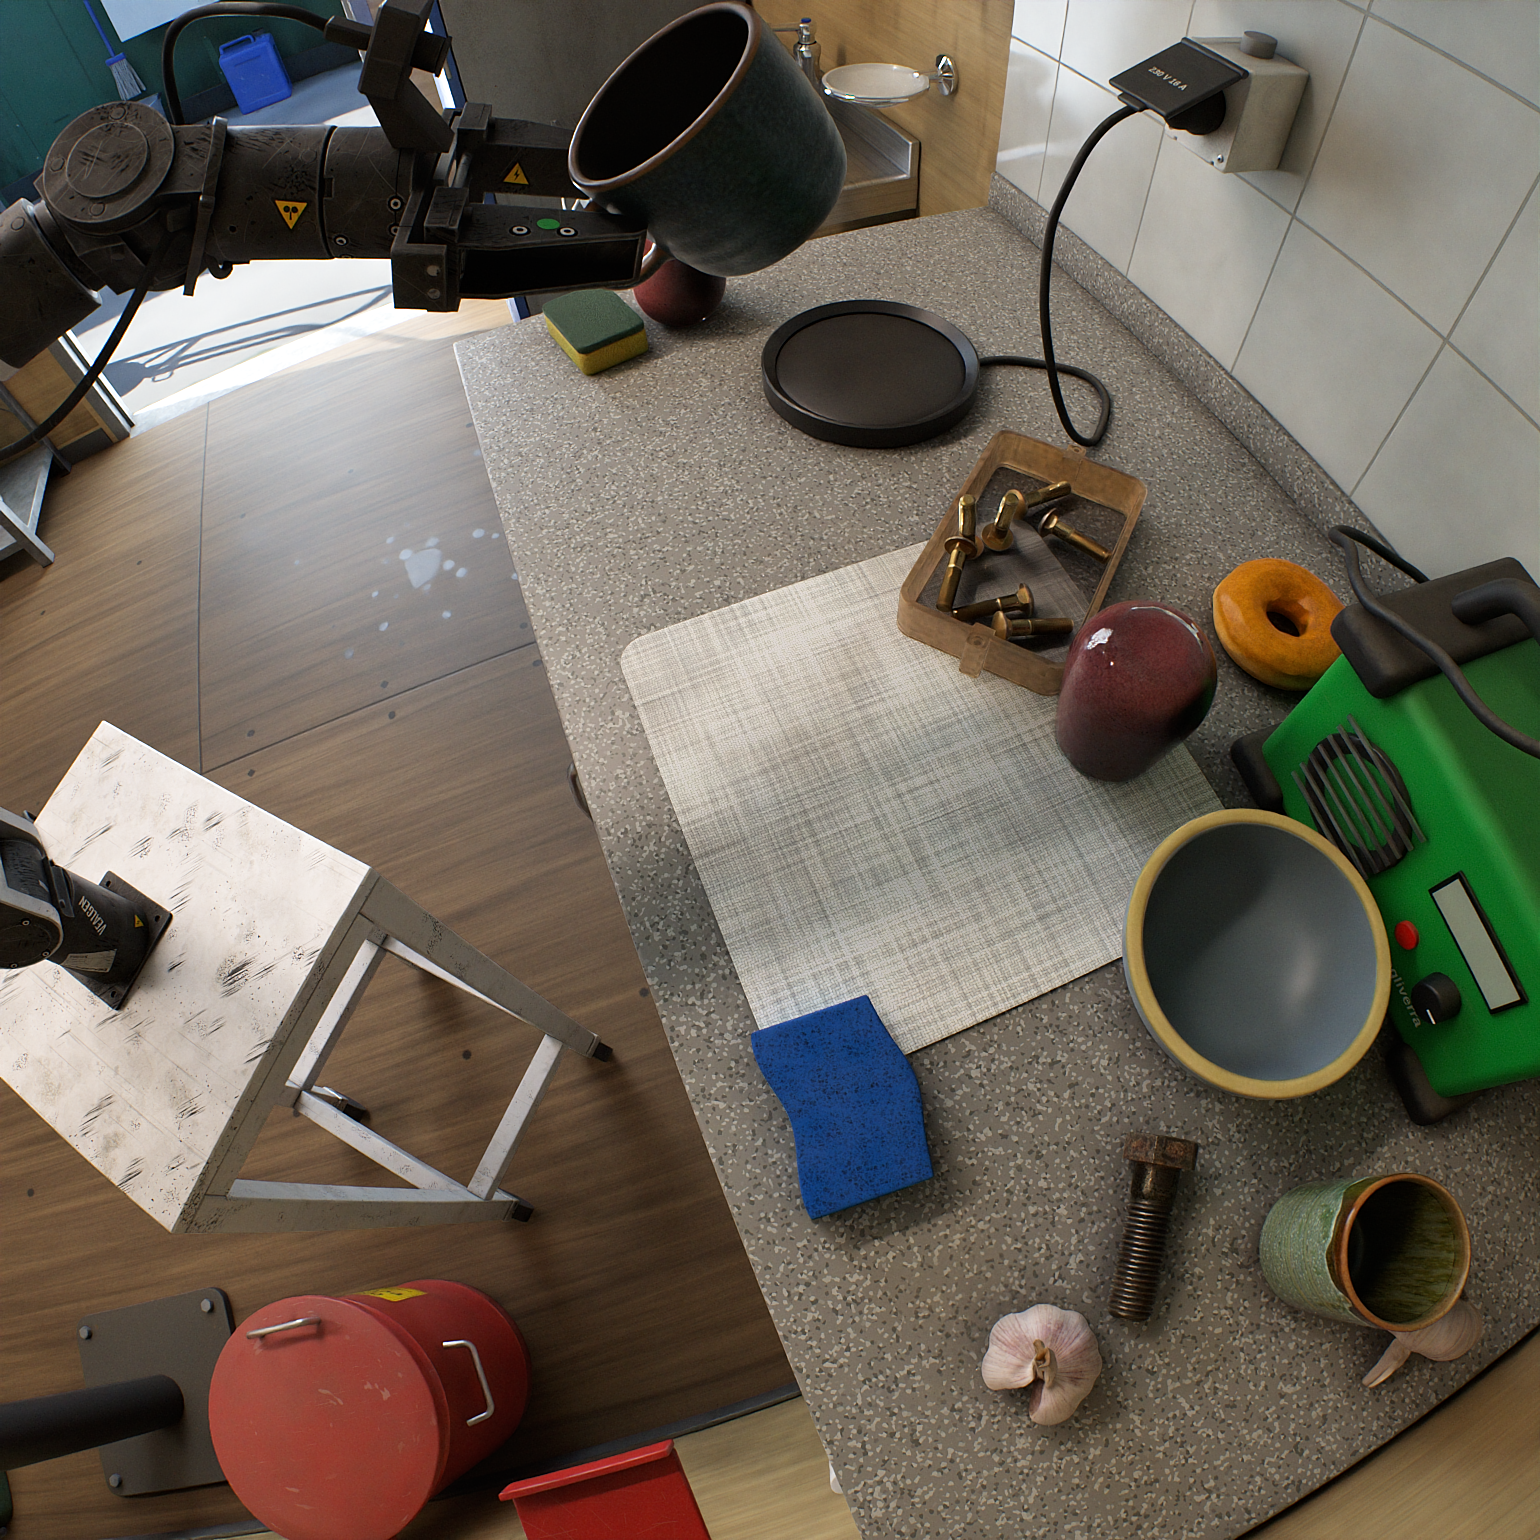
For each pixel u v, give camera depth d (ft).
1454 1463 0.933
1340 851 1.402
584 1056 4.378
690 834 1.683
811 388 2.181
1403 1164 1.277
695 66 1.022
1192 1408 1.145
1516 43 0.932
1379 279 1.460
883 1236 1.333
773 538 2.015
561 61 3.669
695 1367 3.640
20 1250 3.946
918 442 2.134
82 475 7.104
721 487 2.105
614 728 1.812
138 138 0.828
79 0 9.267
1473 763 1.104
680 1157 4.114
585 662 1.894
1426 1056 1.273
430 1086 4.347
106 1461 3.349
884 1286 1.295
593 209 1.032
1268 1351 1.170
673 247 1.068
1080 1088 1.414
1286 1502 1.045
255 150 0.882
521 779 5.145
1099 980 1.498
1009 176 2.525
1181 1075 1.404
